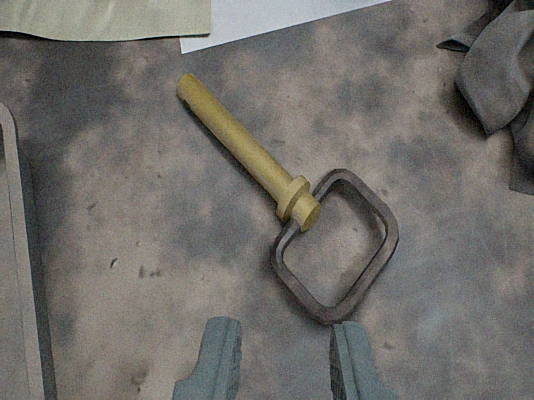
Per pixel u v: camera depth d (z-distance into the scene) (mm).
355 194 364
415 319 335
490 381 321
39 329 291
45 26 412
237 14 417
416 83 393
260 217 360
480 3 416
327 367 326
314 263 348
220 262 350
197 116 375
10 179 318
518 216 356
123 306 342
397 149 375
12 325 336
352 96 390
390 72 397
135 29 412
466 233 353
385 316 336
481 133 378
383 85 393
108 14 417
